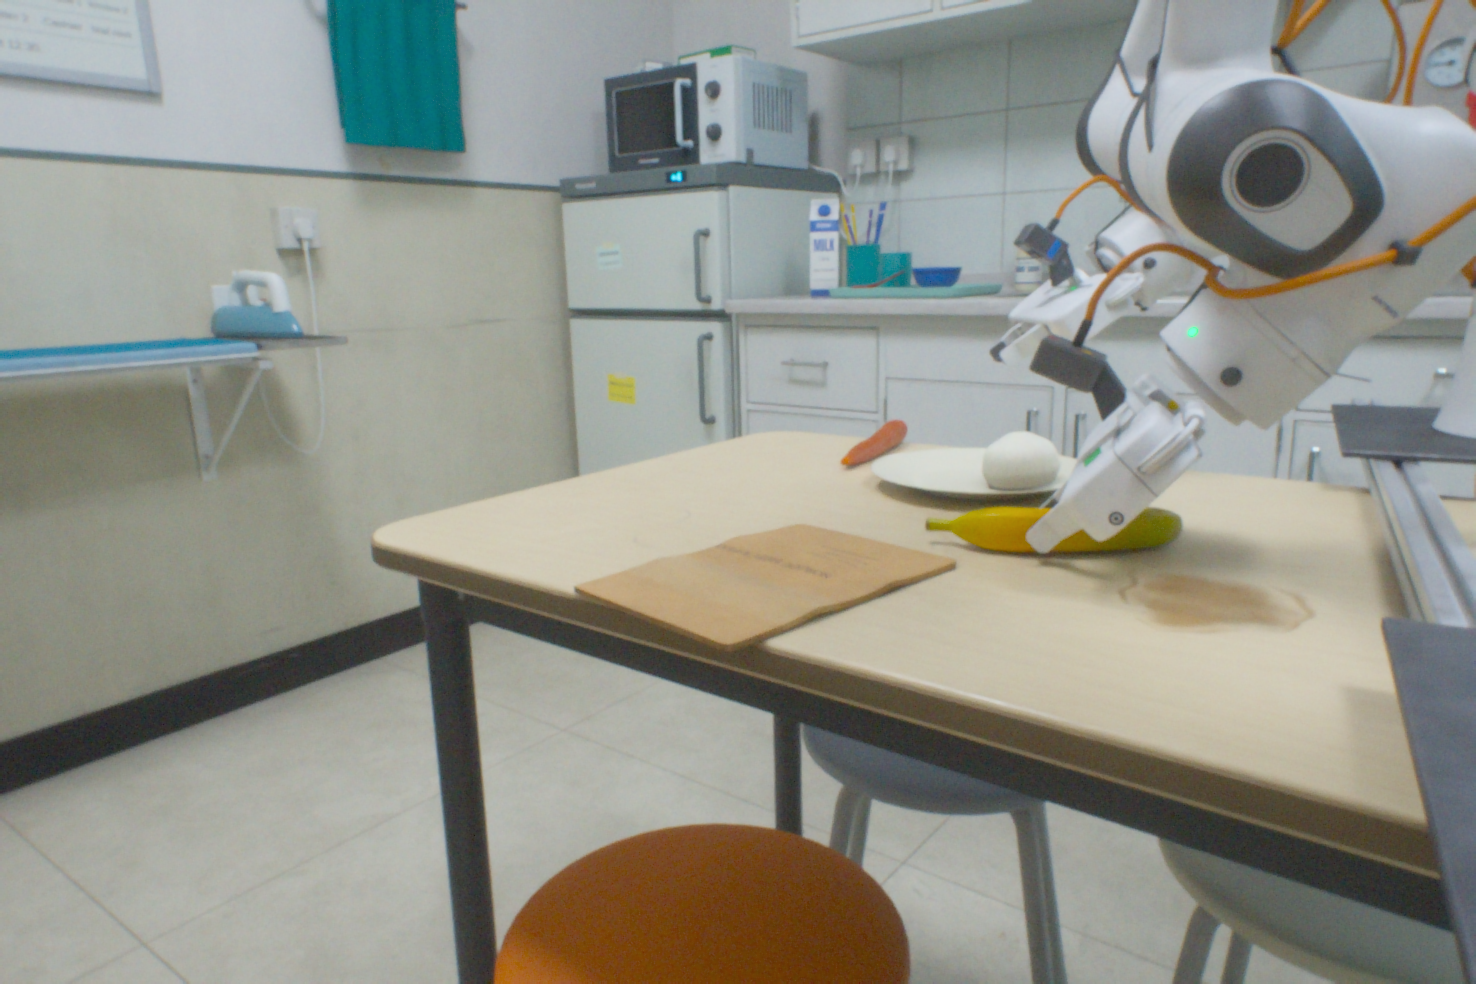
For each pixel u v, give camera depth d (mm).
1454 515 756
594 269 2647
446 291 2507
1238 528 735
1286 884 788
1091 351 650
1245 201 529
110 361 1621
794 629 553
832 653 518
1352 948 717
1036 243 968
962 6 2157
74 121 1843
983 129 2503
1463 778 315
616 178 2534
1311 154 514
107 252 1906
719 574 630
